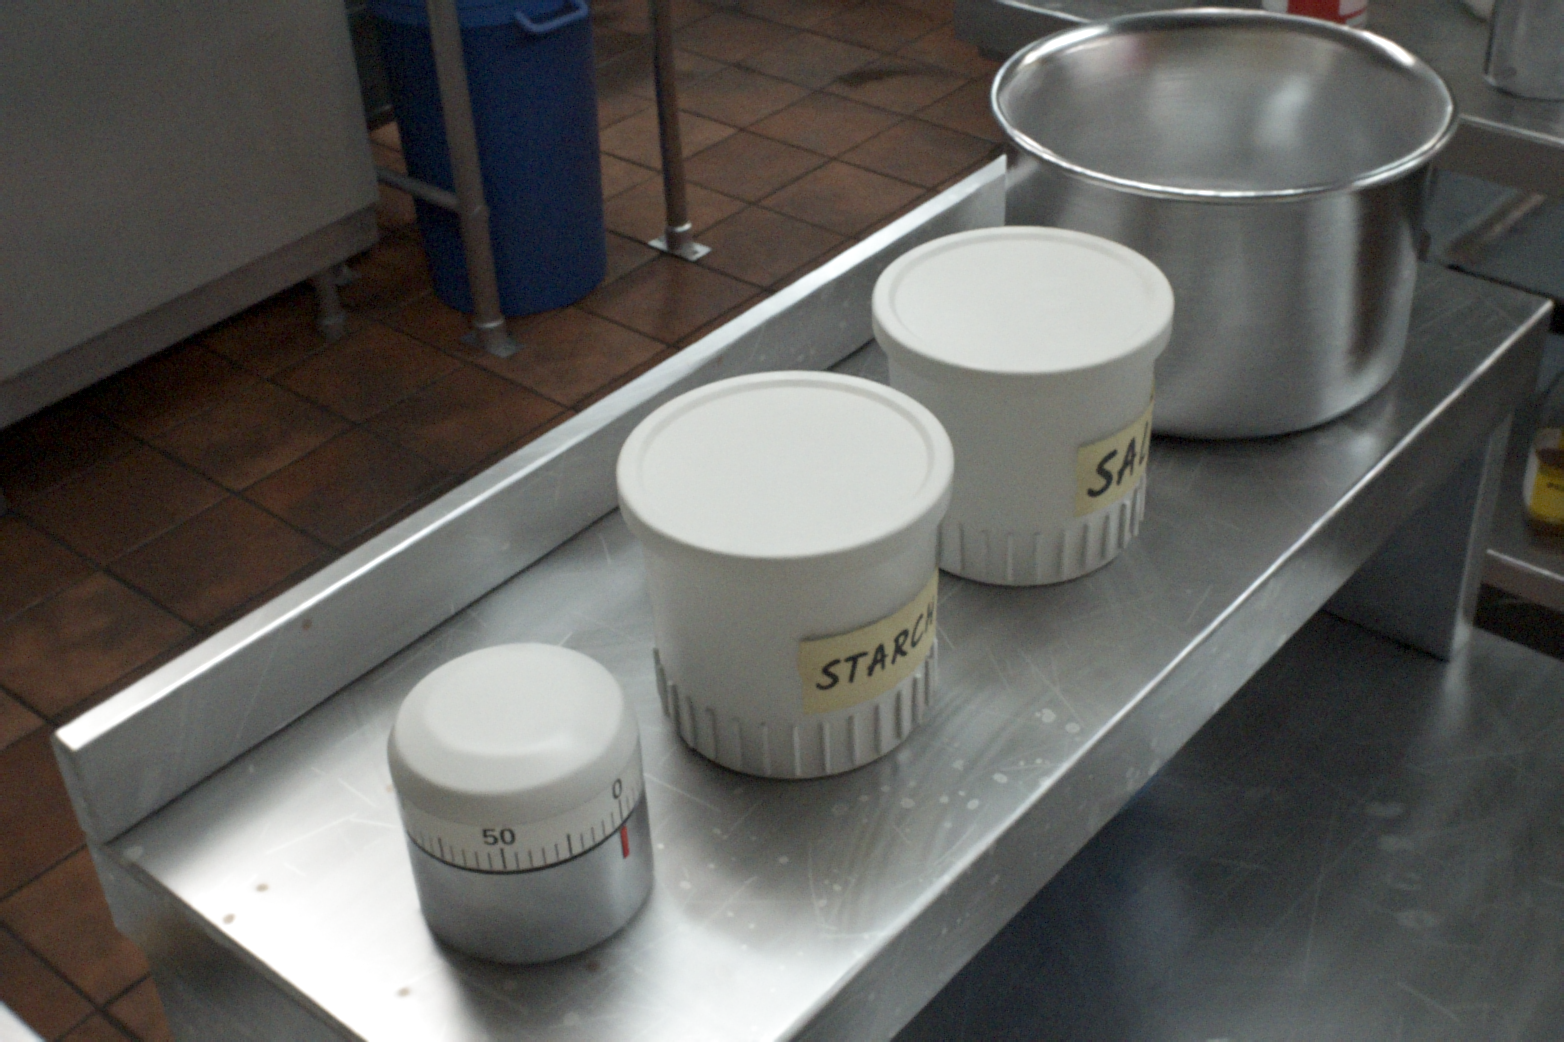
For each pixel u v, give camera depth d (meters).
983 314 0.592
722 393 0.561
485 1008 0.487
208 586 2.437
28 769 2.176
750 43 3.783
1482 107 1.439
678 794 0.546
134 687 0.540
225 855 0.535
